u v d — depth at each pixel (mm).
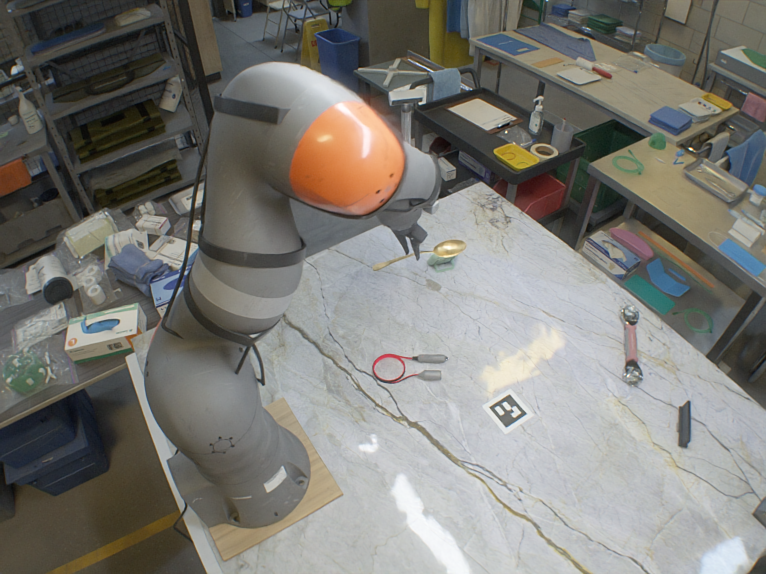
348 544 885
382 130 489
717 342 1636
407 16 3805
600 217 2723
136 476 1873
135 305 1455
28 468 1566
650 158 1886
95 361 1397
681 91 2392
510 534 885
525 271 1382
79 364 1388
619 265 2003
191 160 3341
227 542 877
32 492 1789
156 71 2671
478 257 1427
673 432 1008
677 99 2313
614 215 2967
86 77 2767
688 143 3527
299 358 1198
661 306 1912
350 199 492
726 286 1981
